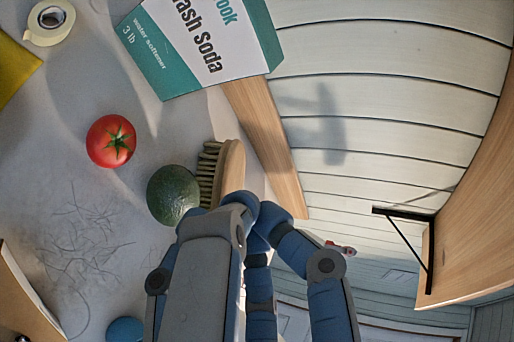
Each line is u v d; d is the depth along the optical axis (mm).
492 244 151
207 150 334
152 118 240
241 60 158
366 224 609
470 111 167
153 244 277
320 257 98
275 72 295
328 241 461
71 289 168
